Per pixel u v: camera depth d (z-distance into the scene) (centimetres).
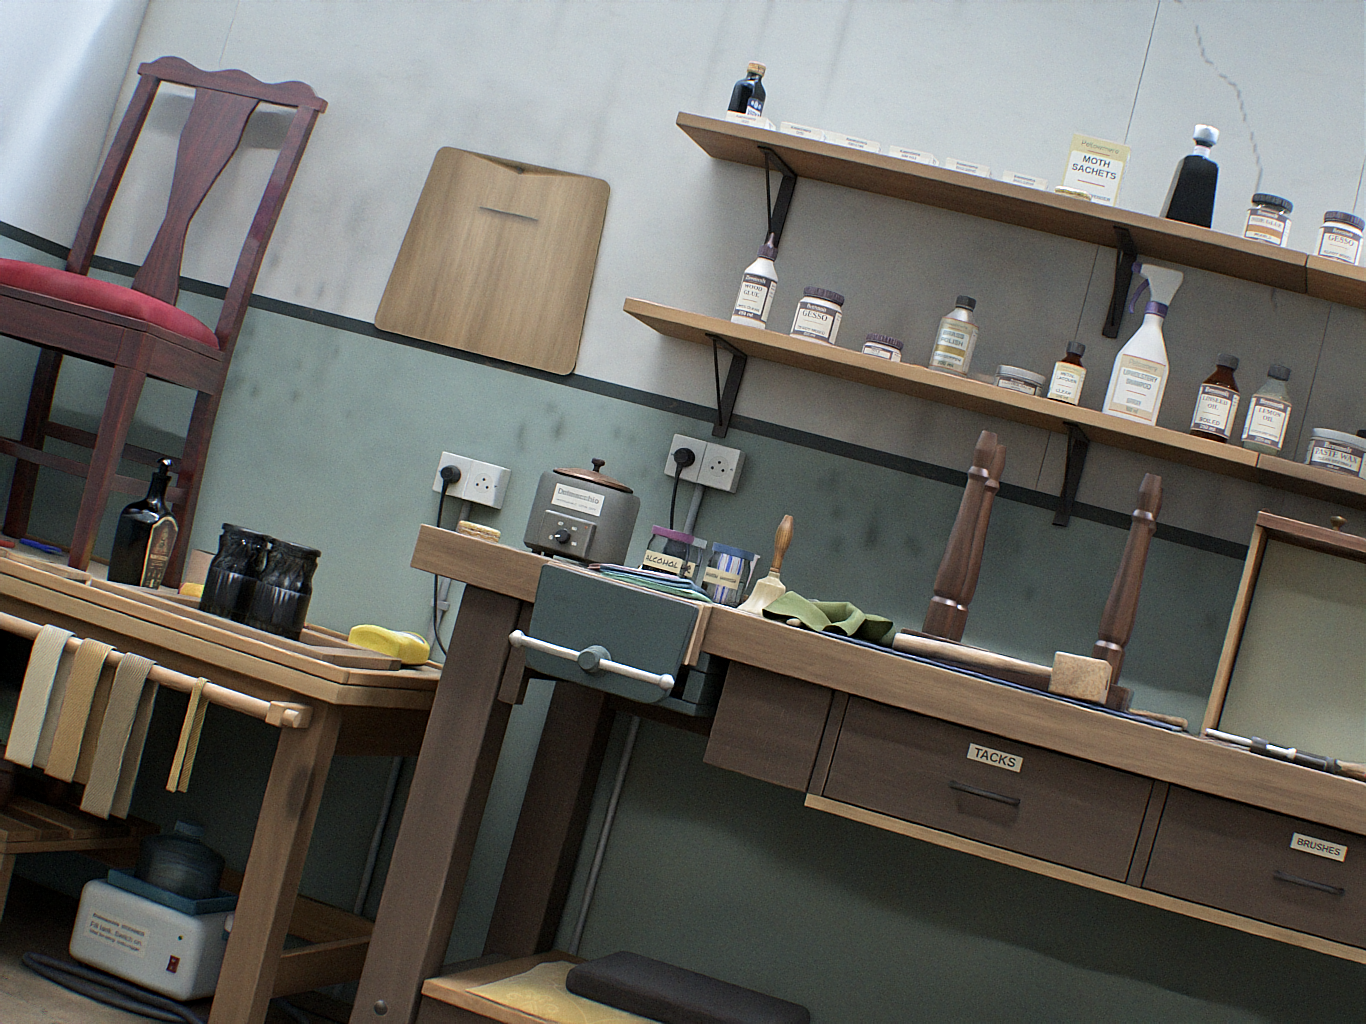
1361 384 357.0
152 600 335.6
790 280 384.0
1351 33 363.0
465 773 324.3
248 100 407.3
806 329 364.1
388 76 408.2
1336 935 291.7
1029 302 372.9
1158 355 351.4
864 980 368.1
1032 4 378.0
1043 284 372.6
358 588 398.8
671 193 391.3
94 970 357.9
